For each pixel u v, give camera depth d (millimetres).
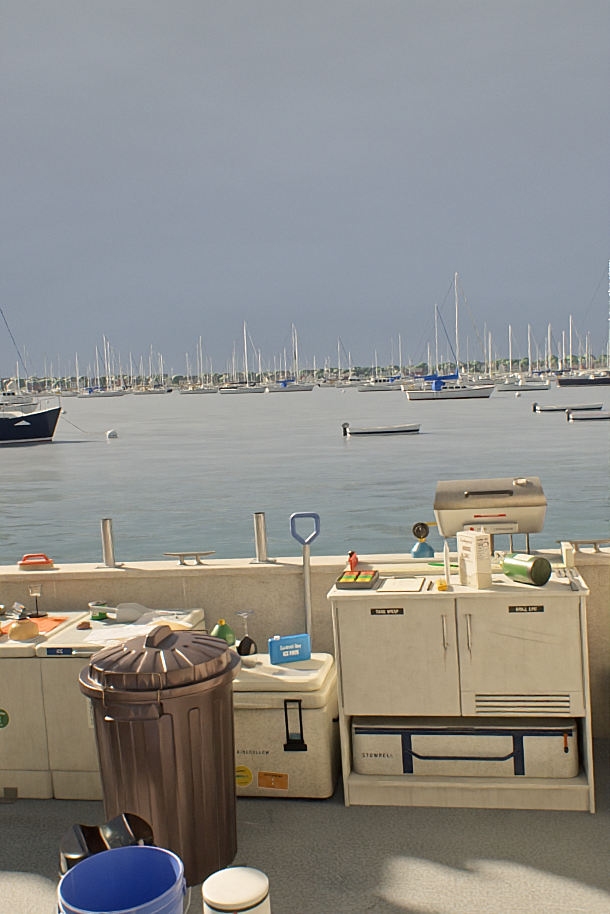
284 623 3901
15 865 2934
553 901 2529
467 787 3129
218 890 2199
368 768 3225
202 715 2709
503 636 3047
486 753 3137
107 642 3355
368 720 3269
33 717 3406
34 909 2663
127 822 2457
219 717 2773
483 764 3142
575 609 2993
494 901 2548
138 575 3985
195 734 2702
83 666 3349
